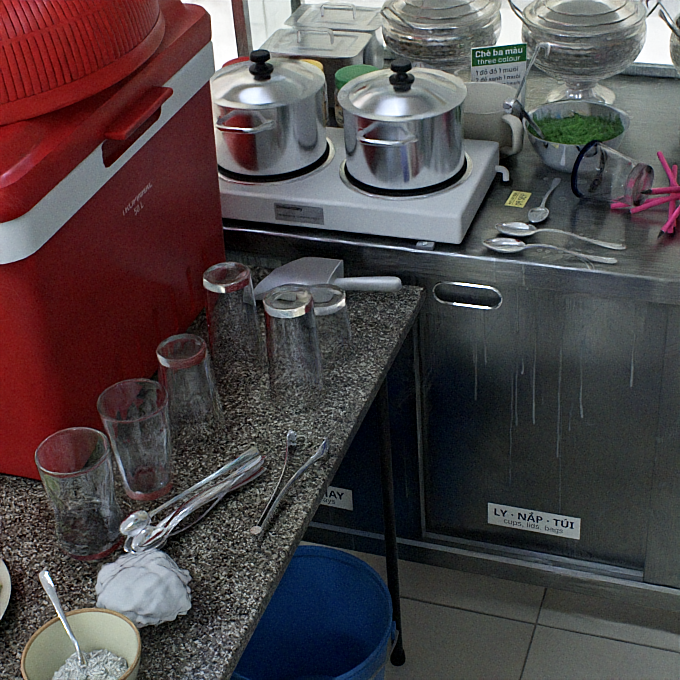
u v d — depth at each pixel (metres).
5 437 1.477
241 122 1.825
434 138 1.769
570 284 1.743
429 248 1.788
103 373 1.529
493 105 2.050
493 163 1.913
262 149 1.843
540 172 1.958
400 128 1.750
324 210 1.824
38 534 1.439
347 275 1.891
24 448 1.478
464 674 2.179
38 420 1.445
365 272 1.877
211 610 1.325
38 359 1.398
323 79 1.870
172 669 1.264
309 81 1.860
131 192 1.523
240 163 1.866
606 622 2.251
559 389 1.912
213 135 1.725
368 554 2.430
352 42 2.178
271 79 1.840
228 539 1.411
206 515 1.446
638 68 2.218
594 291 1.737
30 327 1.372
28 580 1.380
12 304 1.350
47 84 1.334
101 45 1.371
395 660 2.195
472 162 1.875
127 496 1.482
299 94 1.831
